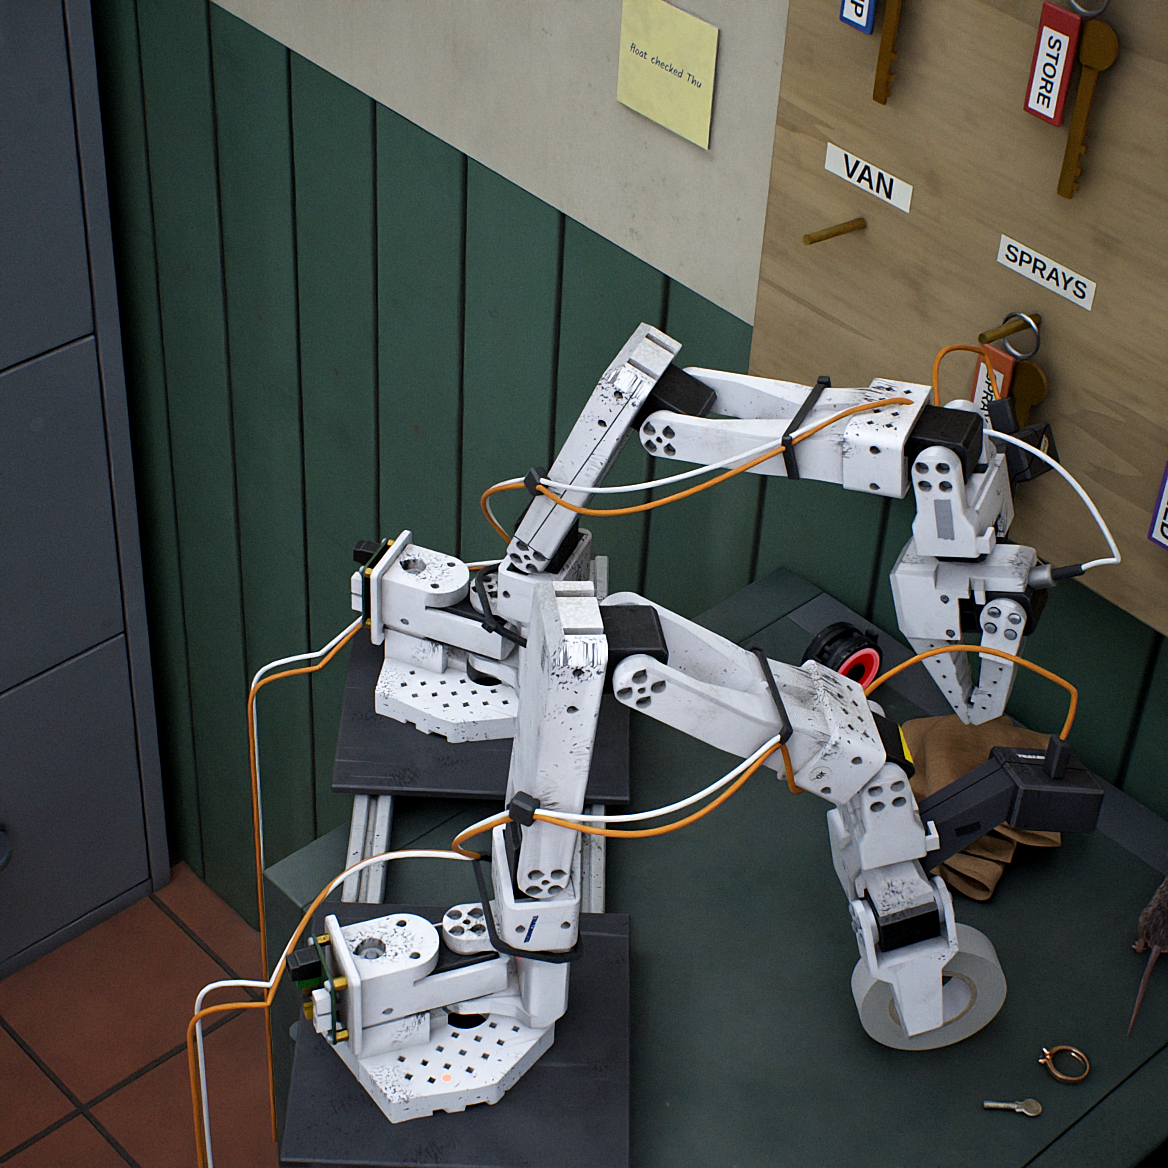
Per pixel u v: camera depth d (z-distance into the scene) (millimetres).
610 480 1584
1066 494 1247
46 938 2300
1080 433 1221
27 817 2192
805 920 1234
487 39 1487
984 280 1227
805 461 1111
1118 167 1132
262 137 1732
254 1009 2272
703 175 1388
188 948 2327
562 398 1586
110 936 2334
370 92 1605
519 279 1567
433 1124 1090
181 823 2380
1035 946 1227
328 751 2066
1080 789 1080
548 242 1526
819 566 1459
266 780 2187
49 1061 2212
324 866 1247
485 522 1722
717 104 1354
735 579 1527
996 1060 1168
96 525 2064
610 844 1270
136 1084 2196
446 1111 1096
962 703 1179
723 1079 1151
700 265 1424
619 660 977
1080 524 1248
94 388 1981
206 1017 2261
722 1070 1155
